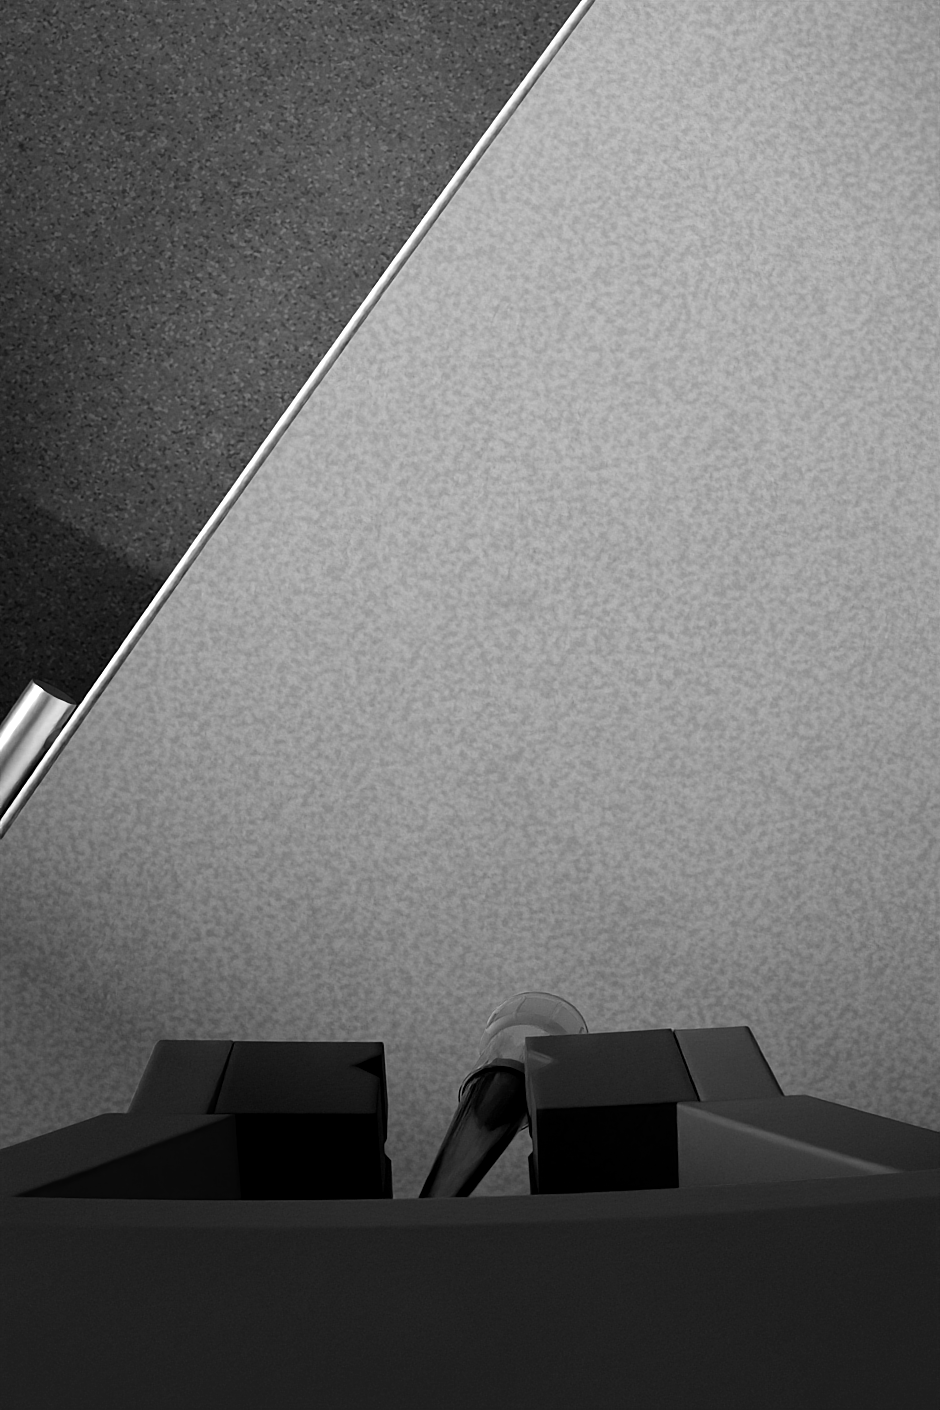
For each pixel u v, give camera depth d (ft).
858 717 1.108
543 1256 0.235
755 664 1.106
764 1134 0.343
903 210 1.162
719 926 1.078
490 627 1.092
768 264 1.147
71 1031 1.023
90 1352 0.203
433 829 1.069
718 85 1.162
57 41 4.089
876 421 1.139
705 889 1.080
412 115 4.154
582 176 1.143
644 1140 0.364
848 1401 0.195
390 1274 0.229
